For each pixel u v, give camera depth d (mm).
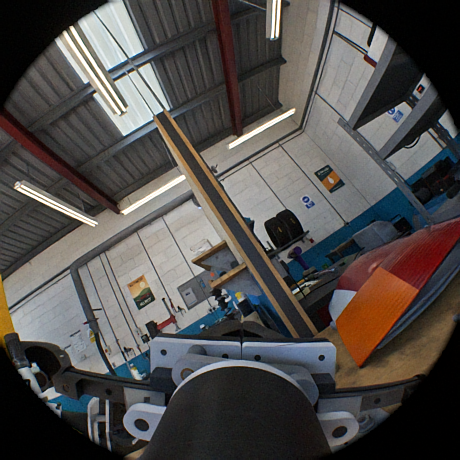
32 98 2567
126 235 4310
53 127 3094
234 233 820
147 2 2378
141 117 3822
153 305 4291
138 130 3994
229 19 2765
